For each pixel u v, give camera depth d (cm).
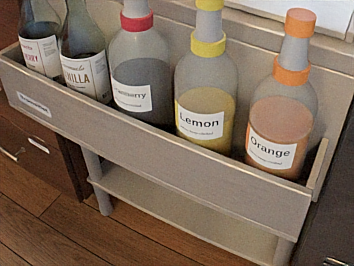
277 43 44.4
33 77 50.0
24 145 84.0
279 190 41.5
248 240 79.6
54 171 83.9
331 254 58.5
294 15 35.5
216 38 40.3
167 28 49.5
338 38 44.3
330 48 42.3
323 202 52.4
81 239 87.0
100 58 50.4
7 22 60.5
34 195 94.9
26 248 81.0
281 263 73.1
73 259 81.8
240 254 76.4
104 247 86.6
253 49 46.0
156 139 45.3
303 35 35.5
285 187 40.9
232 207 46.7
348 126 44.0
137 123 45.9
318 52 43.0
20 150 84.6
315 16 36.0
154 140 45.5
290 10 36.4
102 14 52.9
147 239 91.2
